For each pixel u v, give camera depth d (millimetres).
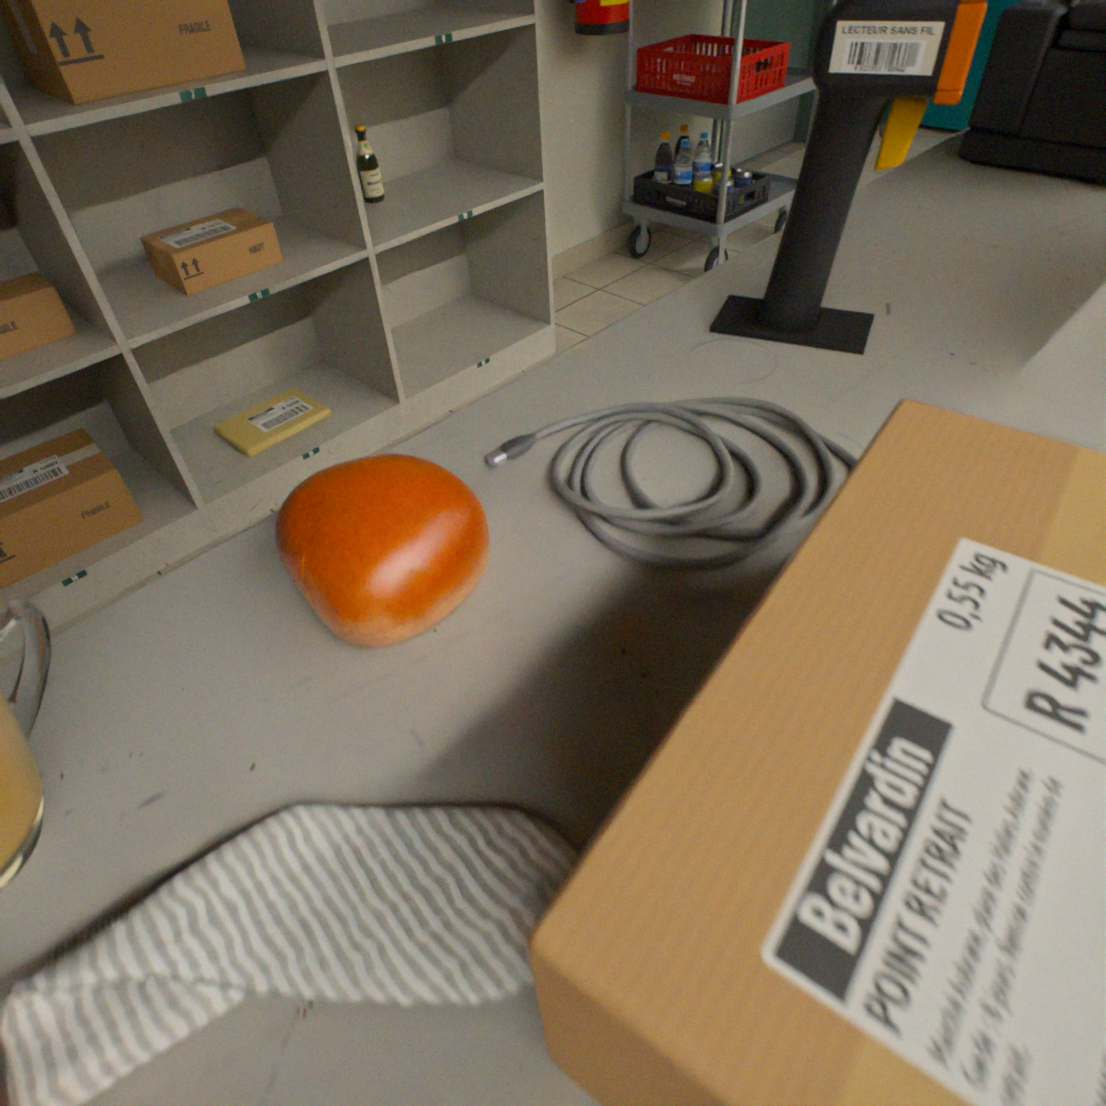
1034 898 147
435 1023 216
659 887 153
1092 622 197
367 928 232
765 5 3284
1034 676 186
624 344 509
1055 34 655
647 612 328
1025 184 696
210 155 1765
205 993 215
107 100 1306
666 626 322
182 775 281
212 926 223
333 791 273
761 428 418
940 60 366
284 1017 219
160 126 1665
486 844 249
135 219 1713
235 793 274
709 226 2552
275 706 302
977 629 198
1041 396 436
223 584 356
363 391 2089
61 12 1220
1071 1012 133
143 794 276
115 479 1622
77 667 323
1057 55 654
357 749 285
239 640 329
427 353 2233
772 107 3668
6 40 1419
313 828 253
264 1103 204
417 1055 211
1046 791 164
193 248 1563
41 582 1580
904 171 741
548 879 240
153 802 273
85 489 1589
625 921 148
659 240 3048
